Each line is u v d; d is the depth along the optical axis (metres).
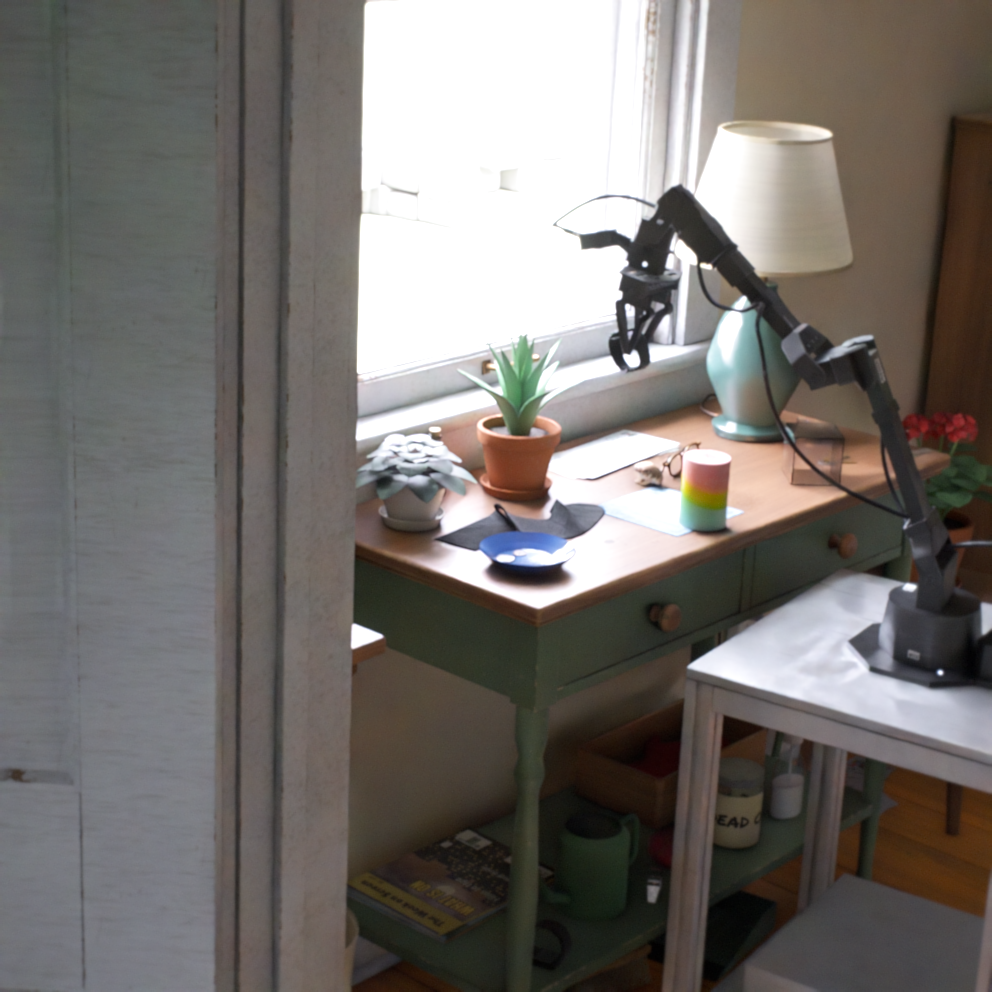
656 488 3.251
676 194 2.874
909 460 2.874
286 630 1.876
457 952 3.144
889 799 4.099
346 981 2.997
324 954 2.039
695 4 3.489
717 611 3.138
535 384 3.147
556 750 3.705
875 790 3.645
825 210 3.349
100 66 1.647
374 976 3.432
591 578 2.884
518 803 2.929
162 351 1.716
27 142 1.676
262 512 1.834
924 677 2.850
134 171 1.671
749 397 3.464
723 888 3.359
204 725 1.817
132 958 1.890
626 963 3.413
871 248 4.059
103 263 1.695
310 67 1.736
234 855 1.920
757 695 2.824
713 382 3.501
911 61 4.003
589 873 3.217
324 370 1.848
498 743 3.579
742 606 3.183
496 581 2.859
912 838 3.958
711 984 3.453
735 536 3.073
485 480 3.226
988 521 4.260
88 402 1.731
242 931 1.945
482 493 3.198
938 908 3.205
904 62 3.986
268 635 1.877
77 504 1.759
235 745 1.887
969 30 4.127
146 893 1.869
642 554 2.980
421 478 3.005
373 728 3.334
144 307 1.705
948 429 3.901
